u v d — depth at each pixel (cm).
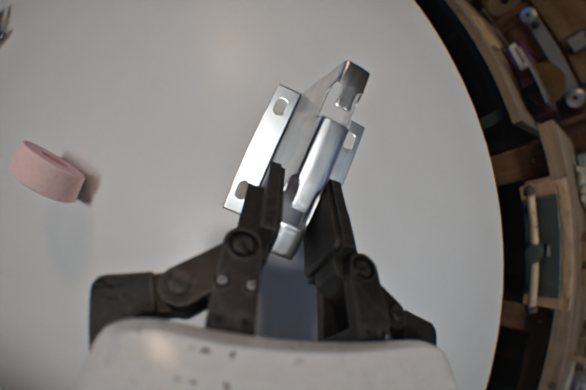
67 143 14.2
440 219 22.2
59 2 14.3
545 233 23.2
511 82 37.4
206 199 16.9
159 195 16.1
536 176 30.4
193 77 18.0
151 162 16.2
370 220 19.8
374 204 20.2
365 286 6.3
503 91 37.4
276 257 17.5
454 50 91.0
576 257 18.4
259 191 8.7
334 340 6.0
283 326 16.8
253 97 19.0
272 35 20.6
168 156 16.6
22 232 11.7
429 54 27.6
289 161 10.4
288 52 20.7
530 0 31.0
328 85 9.5
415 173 22.0
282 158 11.9
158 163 16.4
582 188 23.5
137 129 16.2
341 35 23.0
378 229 19.9
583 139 33.4
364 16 25.2
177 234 16.0
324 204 9.1
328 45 22.1
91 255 13.9
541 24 25.1
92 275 13.6
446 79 27.5
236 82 18.9
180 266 5.4
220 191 17.2
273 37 20.6
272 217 6.8
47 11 13.7
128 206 15.3
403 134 22.5
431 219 21.8
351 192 19.8
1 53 11.1
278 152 13.3
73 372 10.9
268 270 17.2
